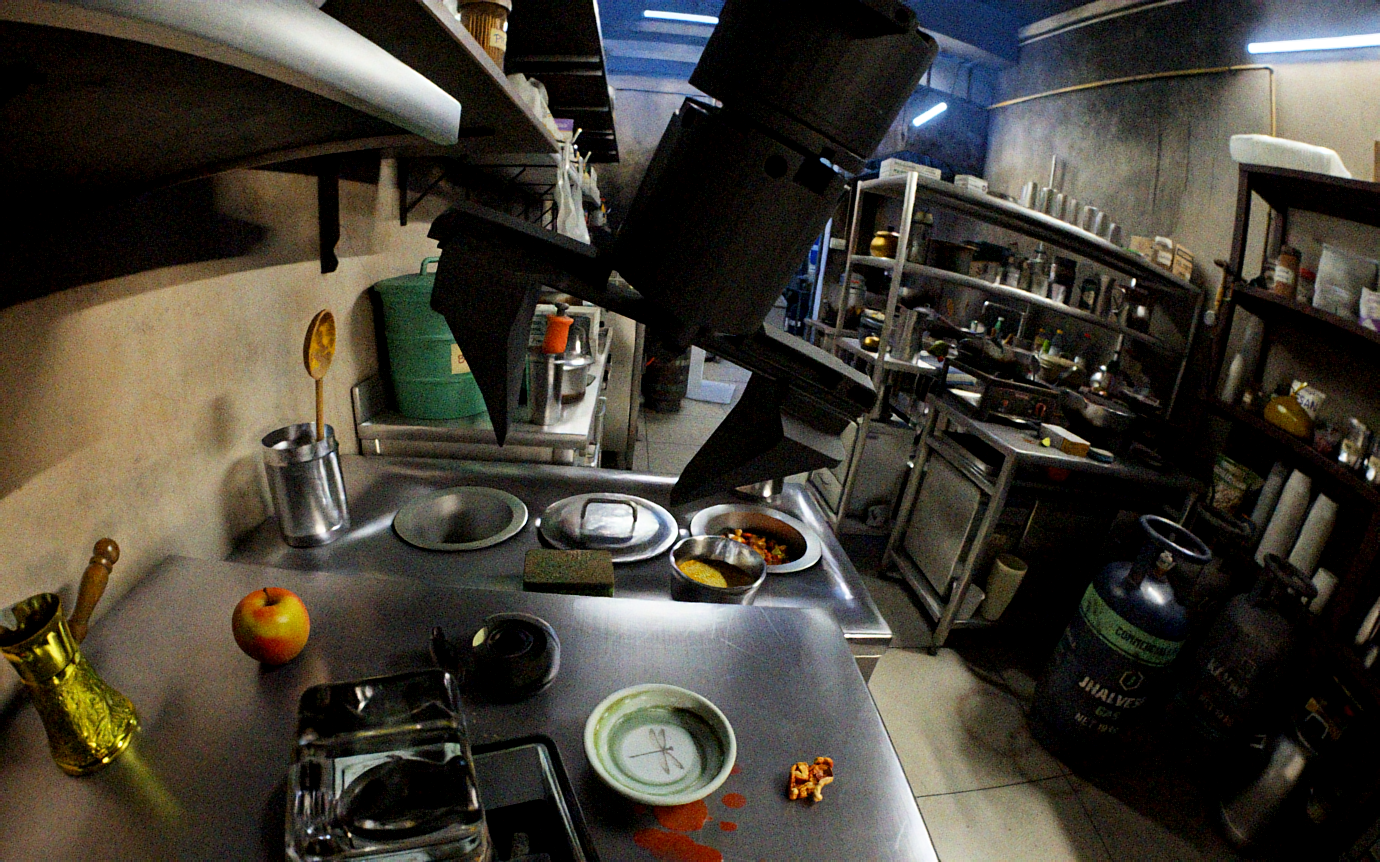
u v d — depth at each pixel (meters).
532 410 0.961
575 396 1.096
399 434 0.945
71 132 0.131
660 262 0.147
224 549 0.590
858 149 0.117
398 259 1.026
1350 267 0.592
